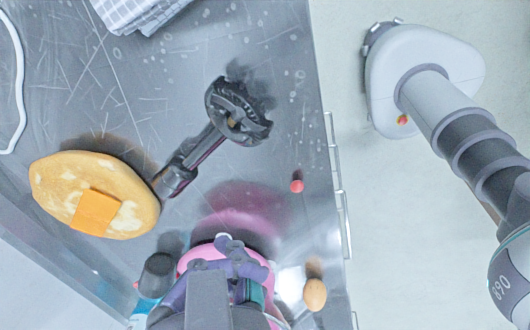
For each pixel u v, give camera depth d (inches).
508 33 41.42
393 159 57.57
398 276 86.48
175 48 13.65
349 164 59.06
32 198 21.60
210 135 14.45
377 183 62.09
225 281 3.86
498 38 41.93
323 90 48.77
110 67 14.46
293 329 35.38
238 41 13.27
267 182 19.11
